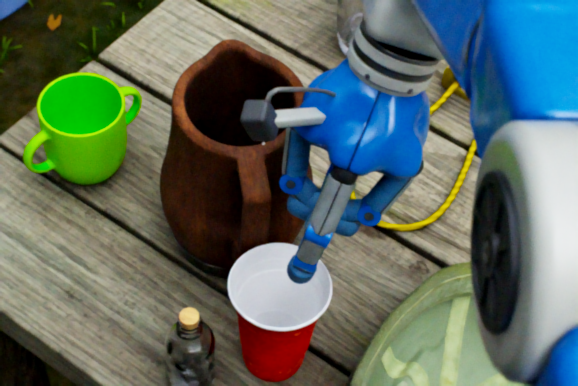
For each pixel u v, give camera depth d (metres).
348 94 0.769
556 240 0.377
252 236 0.895
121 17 2.263
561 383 0.379
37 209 1.050
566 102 0.436
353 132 0.768
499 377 0.945
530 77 0.448
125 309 0.989
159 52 1.181
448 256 1.041
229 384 0.950
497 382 0.943
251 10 1.225
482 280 0.434
